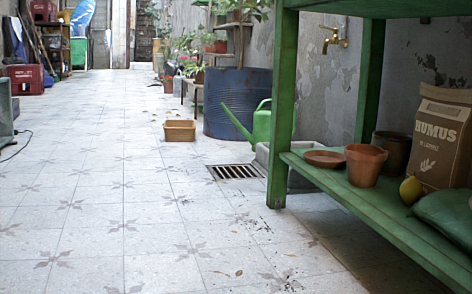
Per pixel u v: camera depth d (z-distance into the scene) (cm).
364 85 144.4
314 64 208.2
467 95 86.5
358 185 105.9
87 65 856.5
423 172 97.5
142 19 1422.6
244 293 93.8
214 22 440.0
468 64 107.0
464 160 88.7
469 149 88.7
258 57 297.0
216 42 313.0
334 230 129.3
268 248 116.6
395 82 142.8
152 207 143.2
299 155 136.2
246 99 242.2
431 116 95.8
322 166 122.5
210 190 162.8
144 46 1365.9
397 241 76.1
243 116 245.0
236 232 126.0
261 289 95.7
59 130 262.5
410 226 81.4
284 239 122.5
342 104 182.0
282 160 141.6
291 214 141.6
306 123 220.7
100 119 305.2
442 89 95.3
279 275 102.2
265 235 124.9
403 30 135.9
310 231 128.3
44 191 152.2
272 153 141.4
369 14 122.2
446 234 74.0
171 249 113.8
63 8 886.6
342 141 183.2
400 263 107.7
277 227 130.9
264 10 279.9
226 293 93.6
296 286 97.2
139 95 455.3
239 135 247.4
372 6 101.1
